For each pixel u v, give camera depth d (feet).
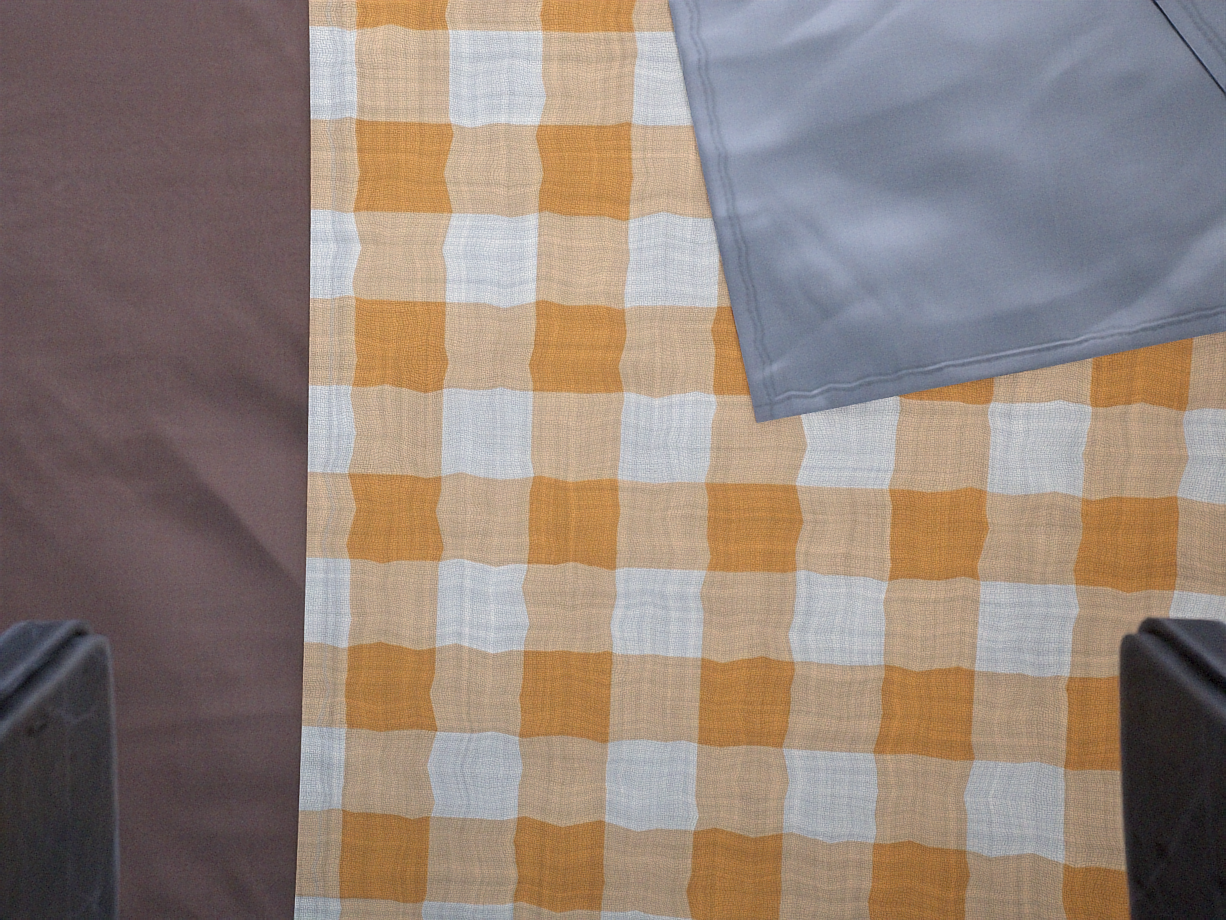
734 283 1.190
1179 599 1.219
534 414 1.222
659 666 1.249
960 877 1.265
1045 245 1.176
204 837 1.298
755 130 1.170
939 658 1.237
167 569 1.262
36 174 1.214
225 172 1.207
